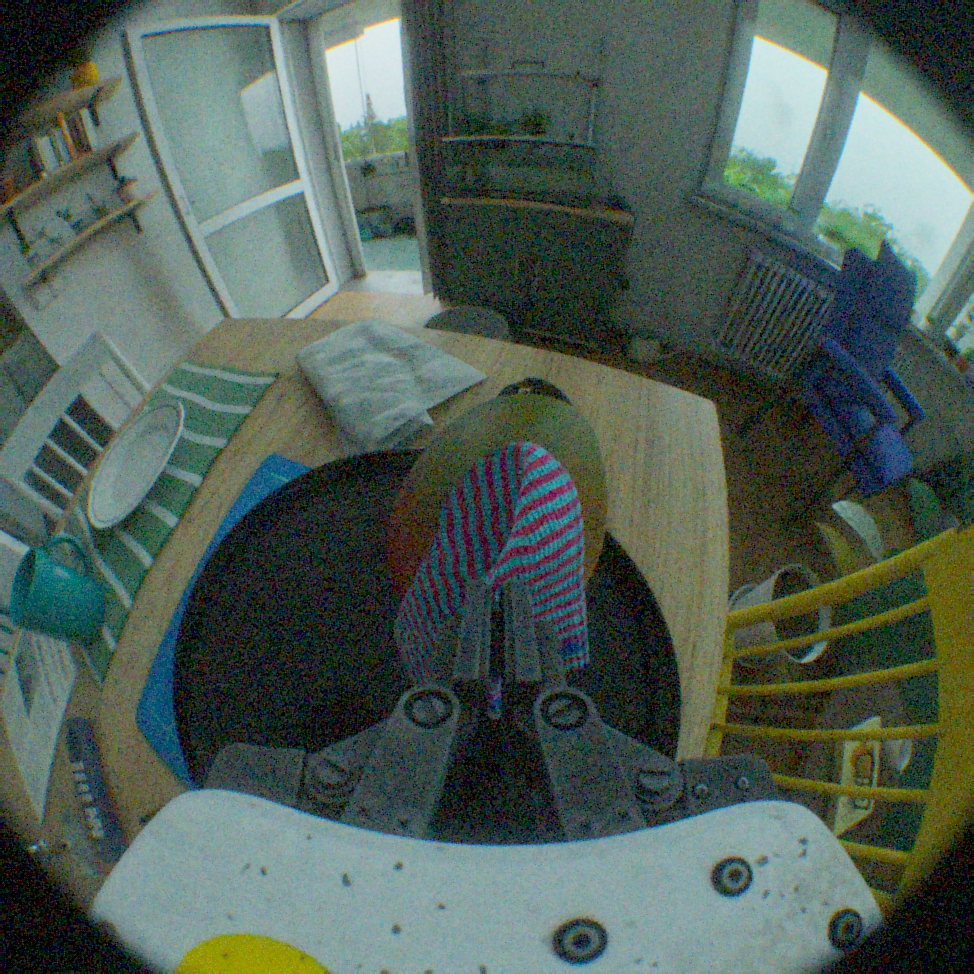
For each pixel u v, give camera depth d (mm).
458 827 118
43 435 243
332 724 149
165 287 945
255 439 279
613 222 941
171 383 352
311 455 266
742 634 720
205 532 222
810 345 1059
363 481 241
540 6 351
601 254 1073
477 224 1127
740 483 1110
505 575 93
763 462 1169
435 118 824
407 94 749
